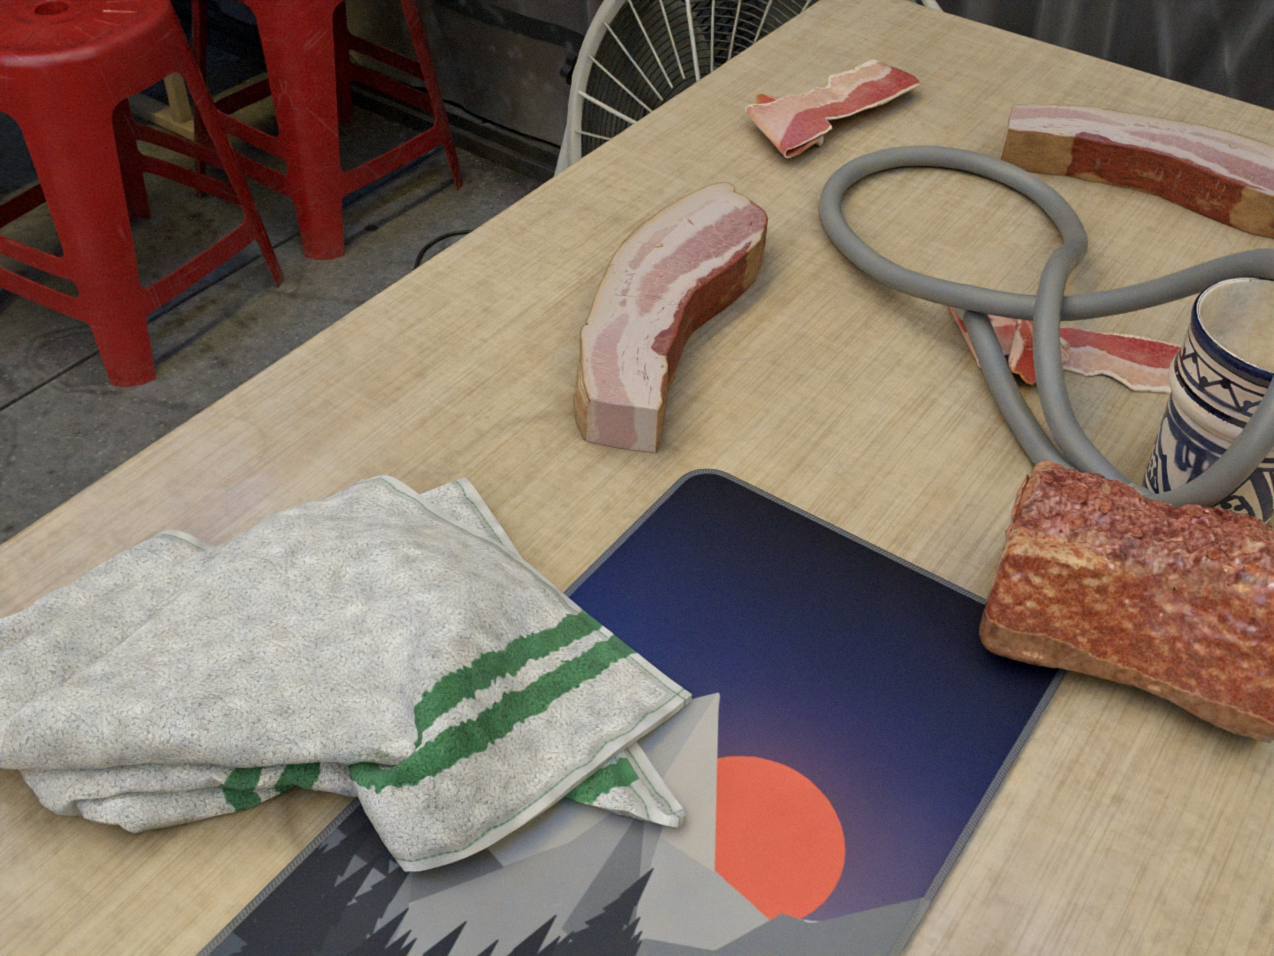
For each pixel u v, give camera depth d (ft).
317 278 6.801
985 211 2.853
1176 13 9.578
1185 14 9.571
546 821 1.706
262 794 1.711
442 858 1.614
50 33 5.436
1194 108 3.236
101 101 5.445
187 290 6.686
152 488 2.144
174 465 2.185
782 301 2.584
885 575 2.044
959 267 2.692
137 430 5.900
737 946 1.589
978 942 1.614
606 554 2.057
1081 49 9.086
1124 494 1.896
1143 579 1.821
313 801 1.727
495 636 1.781
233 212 7.229
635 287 2.431
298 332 6.463
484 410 2.314
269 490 2.149
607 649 1.886
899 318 2.556
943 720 1.845
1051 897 1.662
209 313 6.552
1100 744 1.836
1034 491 1.909
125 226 5.742
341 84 7.768
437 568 1.823
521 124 7.865
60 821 1.693
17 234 7.002
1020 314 2.369
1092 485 1.912
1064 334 2.526
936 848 1.696
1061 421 2.180
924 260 2.706
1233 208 2.815
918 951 1.603
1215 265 2.110
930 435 2.305
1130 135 2.920
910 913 1.629
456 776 1.623
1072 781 1.790
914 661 1.921
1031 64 3.383
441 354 2.426
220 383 6.159
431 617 1.746
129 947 1.573
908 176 2.951
